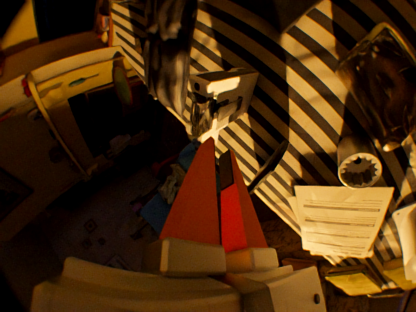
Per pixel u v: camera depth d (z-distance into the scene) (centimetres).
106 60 79.1
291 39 12.8
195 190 6.3
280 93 17.1
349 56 9.0
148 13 15.6
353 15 7.8
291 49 13.4
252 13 12.9
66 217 173.7
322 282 79.7
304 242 28.7
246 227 7.4
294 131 18.8
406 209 12.6
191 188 6.3
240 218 7.7
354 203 17.4
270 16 11.5
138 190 274.6
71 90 68.7
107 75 88.0
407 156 10.9
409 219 11.8
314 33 11.1
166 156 225.9
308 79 14.4
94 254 174.9
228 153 11.1
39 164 74.5
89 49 63.6
